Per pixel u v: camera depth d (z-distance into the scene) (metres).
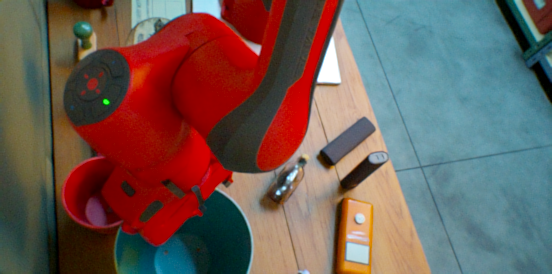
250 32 0.875
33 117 0.616
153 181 0.457
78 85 0.368
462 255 1.765
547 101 2.262
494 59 2.307
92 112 0.355
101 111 0.353
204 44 0.399
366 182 0.823
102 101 0.354
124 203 0.482
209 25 0.417
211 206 0.664
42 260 0.566
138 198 0.476
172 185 0.464
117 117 0.356
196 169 0.483
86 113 0.358
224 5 0.902
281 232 0.743
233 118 0.362
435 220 1.805
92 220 0.674
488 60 2.293
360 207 0.768
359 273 0.716
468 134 2.045
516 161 2.041
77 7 0.842
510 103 2.195
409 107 2.032
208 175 0.543
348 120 0.875
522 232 1.879
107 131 0.362
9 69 0.523
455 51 2.264
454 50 2.266
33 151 0.591
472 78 2.209
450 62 2.221
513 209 1.920
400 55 2.162
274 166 0.399
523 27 2.333
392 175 0.843
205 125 0.385
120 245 0.584
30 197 0.546
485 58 2.294
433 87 2.121
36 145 0.613
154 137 0.396
